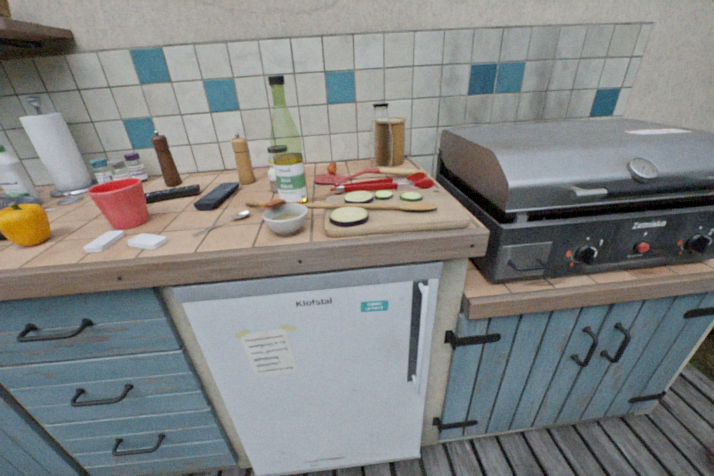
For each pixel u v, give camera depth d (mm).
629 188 602
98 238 640
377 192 746
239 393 770
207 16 911
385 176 942
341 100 1033
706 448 1020
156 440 894
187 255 575
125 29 906
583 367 910
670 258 762
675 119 1196
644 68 1092
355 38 949
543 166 661
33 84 926
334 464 983
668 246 742
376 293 652
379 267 625
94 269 559
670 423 1097
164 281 585
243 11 913
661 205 804
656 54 1072
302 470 981
